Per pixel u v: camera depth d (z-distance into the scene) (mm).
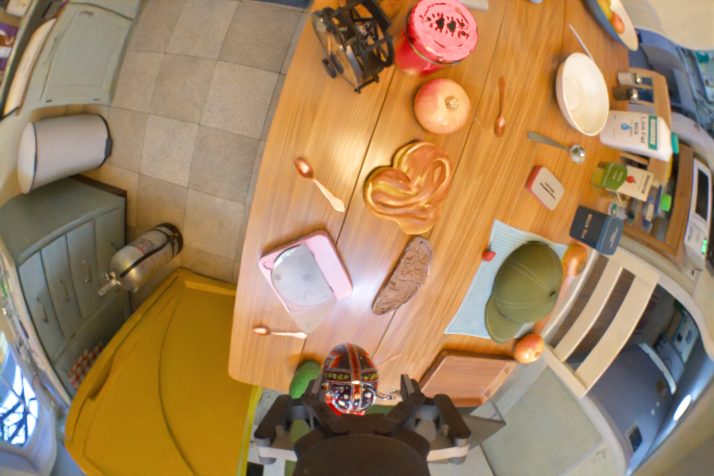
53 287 523
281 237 449
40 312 417
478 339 579
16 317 277
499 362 612
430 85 343
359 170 426
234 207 1167
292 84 372
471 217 470
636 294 426
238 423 632
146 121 985
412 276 482
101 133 898
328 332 524
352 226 455
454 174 442
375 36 259
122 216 976
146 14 789
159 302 932
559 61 382
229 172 1114
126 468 274
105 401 437
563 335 1741
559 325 1683
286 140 399
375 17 224
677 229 605
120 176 1046
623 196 374
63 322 570
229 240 1215
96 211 791
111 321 968
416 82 387
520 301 463
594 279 1582
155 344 751
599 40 358
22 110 238
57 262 552
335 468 82
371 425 145
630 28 270
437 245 482
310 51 357
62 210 656
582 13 335
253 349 525
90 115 843
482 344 587
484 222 477
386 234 465
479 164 439
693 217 465
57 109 663
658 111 352
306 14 923
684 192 547
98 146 893
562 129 429
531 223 489
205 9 850
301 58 360
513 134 426
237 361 535
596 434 847
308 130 398
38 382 375
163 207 1127
